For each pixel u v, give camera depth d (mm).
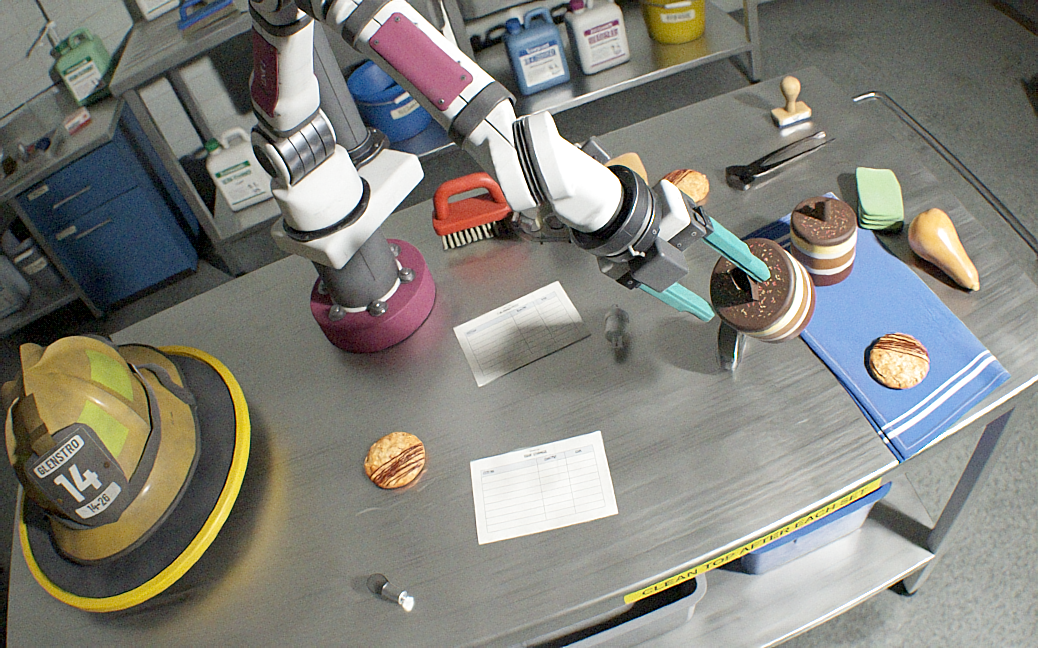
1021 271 810
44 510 791
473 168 2706
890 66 2563
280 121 753
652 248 559
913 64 2543
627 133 1179
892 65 2565
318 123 822
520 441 855
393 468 854
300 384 996
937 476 1523
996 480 1460
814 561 1259
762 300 647
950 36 2622
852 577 1214
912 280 851
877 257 889
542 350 931
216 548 849
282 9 576
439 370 953
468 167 2717
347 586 780
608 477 794
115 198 2358
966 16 2702
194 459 864
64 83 2459
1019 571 1297
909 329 807
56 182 2235
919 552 1199
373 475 858
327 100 902
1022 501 1400
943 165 2156
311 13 543
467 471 845
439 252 1099
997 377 721
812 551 1273
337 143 951
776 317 637
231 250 2550
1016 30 2567
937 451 726
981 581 1321
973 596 1306
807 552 1267
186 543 805
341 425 932
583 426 847
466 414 898
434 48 507
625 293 961
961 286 818
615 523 758
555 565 743
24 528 872
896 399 754
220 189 2490
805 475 733
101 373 807
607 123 2696
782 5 3017
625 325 896
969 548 1382
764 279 638
